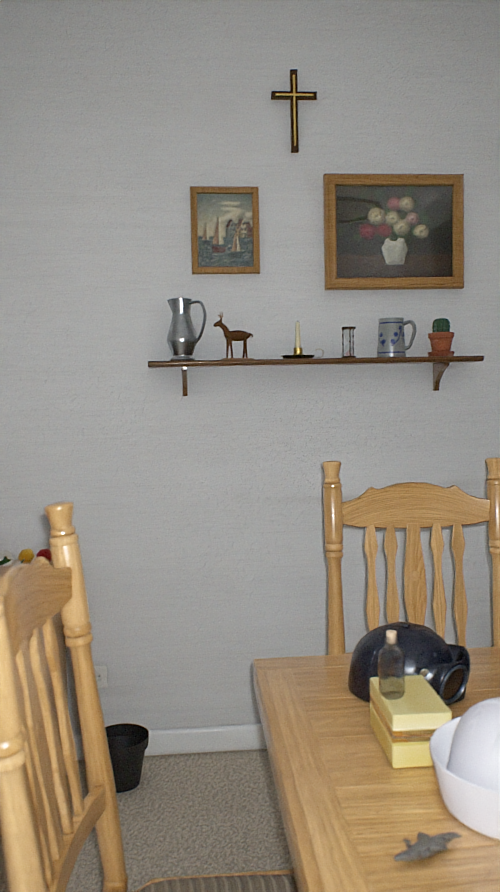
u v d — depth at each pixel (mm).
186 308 2532
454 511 1929
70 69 2558
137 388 2646
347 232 2641
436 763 979
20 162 2564
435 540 1934
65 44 2551
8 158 2560
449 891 828
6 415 2615
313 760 1128
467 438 2757
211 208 2613
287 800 1019
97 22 2555
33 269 2590
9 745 844
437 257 2673
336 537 1886
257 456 2697
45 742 1095
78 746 2697
